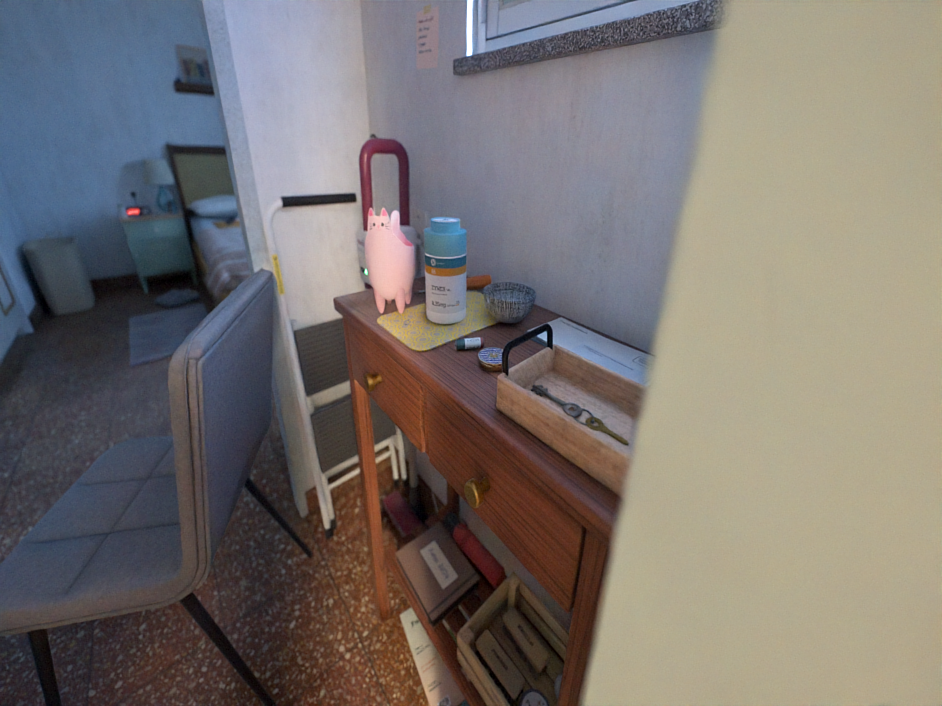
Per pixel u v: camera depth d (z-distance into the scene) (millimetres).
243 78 959
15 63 2808
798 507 91
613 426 433
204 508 675
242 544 1320
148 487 884
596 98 611
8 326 2369
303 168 1111
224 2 896
